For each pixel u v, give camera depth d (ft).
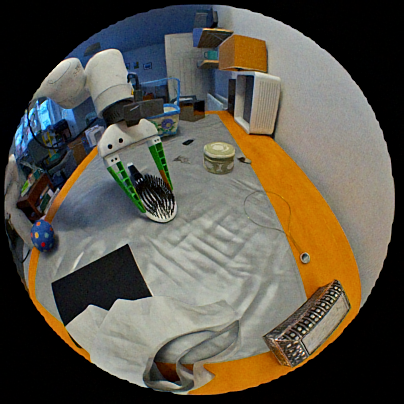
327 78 0.586
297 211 0.895
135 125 0.712
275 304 0.516
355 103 0.411
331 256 0.627
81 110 10.847
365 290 0.325
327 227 0.776
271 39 0.973
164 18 3.321
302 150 1.325
